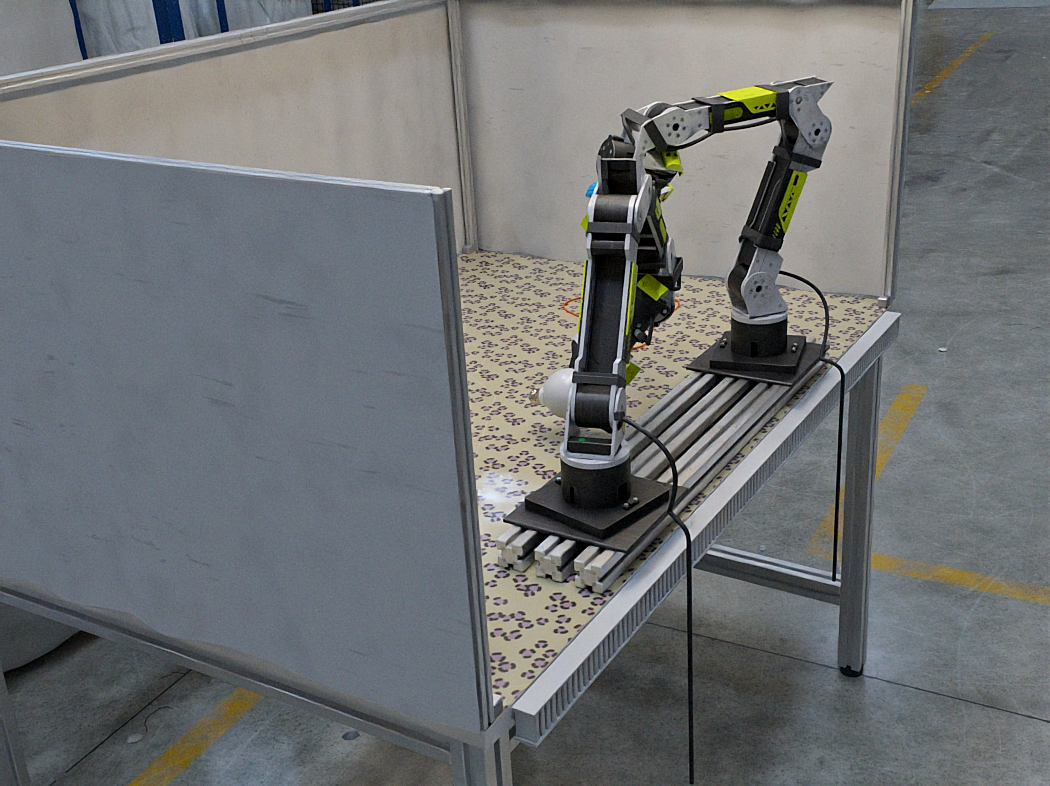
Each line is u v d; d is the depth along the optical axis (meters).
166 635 1.598
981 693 2.737
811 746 2.605
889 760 2.558
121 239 1.342
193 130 2.201
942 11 12.179
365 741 2.696
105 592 1.610
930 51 10.202
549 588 1.598
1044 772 2.511
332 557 1.354
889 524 3.404
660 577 1.619
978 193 6.329
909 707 2.704
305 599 1.402
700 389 2.055
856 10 2.329
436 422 1.204
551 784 2.541
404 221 1.131
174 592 1.522
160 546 1.502
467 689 1.326
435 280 1.137
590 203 1.688
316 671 1.440
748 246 2.071
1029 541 3.292
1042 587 3.096
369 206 1.146
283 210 1.202
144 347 1.390
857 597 2.719
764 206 2.049
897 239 2.454
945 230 5.800
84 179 1.333
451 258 1.149
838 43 2.366
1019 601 3.046
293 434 1.312
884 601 3.071
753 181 2.557
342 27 2.487
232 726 2.773
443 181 2.868
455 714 1.351
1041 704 2.697
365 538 1.314
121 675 2.975
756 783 2.513
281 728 2.755
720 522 1.782
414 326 1.172
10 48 2.482
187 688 2.910
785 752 2.592
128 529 1.520
